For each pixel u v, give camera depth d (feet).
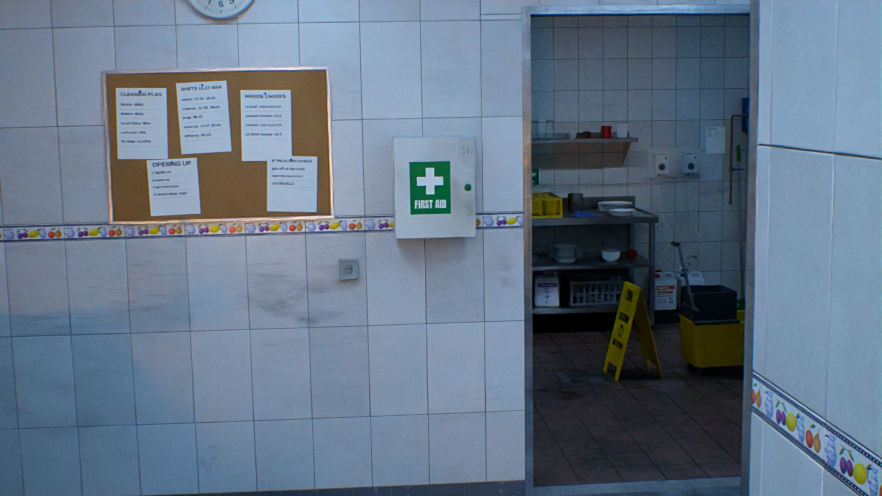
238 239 15.468
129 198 15.231
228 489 15.948
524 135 15.578
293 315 15.676
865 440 5.053
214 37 15.066
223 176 15.292
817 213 5.535
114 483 15.804
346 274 15.492
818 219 5.525
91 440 15.692
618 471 17.395
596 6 15.410
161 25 14.994
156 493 15.873
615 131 29.105
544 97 28.835
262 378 15.765
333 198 15.443
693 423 19.832
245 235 15.475
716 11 15.552
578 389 22.307
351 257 15.629
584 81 28.860
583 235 29.418
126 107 15.058
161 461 15.815
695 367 23.881
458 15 15.286
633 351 25.484
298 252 15.560
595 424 19.906
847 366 5.231
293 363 15.770
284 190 15.382
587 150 29.116
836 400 5.362
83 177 15.183
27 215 15.192
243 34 15.091
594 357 24.975
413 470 16.126
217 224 15.417
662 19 28.798
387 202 15.562
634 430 19.503
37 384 15.523
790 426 5.959
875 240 4.911
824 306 5.480
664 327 28.016
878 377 4.912
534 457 18.157
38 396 15.547
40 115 15.023
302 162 15.349
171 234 15.384
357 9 15.166
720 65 29.084
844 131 5.193
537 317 29.583
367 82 15.314
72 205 15.222
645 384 22.572
